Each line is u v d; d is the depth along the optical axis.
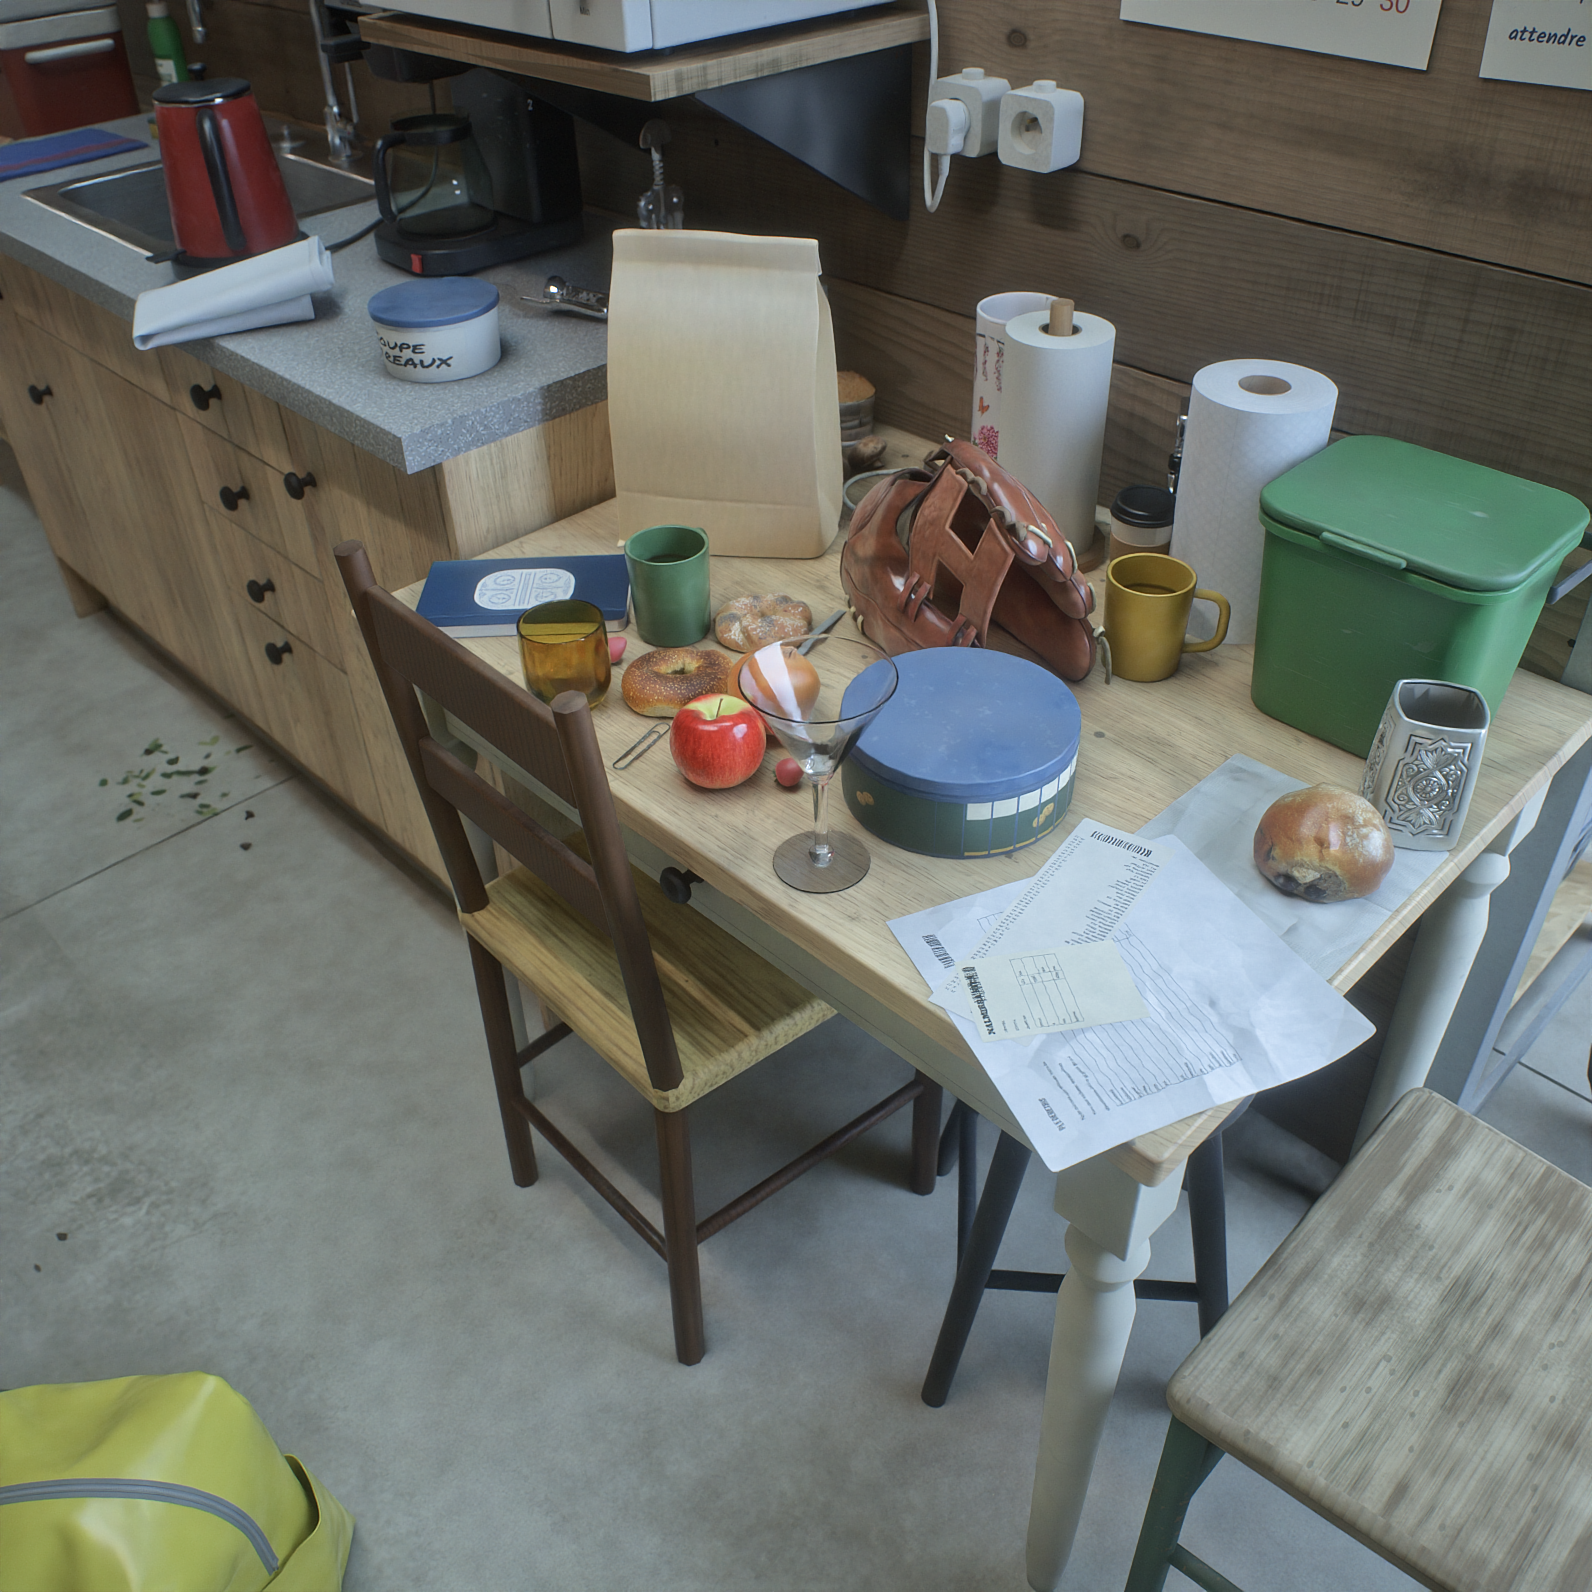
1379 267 1.234
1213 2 1.229
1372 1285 1.126
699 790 1.185
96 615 2.932
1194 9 1.244
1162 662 1.280
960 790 1.064
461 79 1.803
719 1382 1.566
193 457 1.983
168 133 1.709
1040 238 1.477
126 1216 1.756
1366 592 1.109
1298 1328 1.098
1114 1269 1.019
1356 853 1.031
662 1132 1.347
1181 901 1.059
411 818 1.992
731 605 1.368
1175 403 1.450
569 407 1.532
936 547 1.236
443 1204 1.761
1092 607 1.243
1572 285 1.128
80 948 2.141
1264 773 1.181
